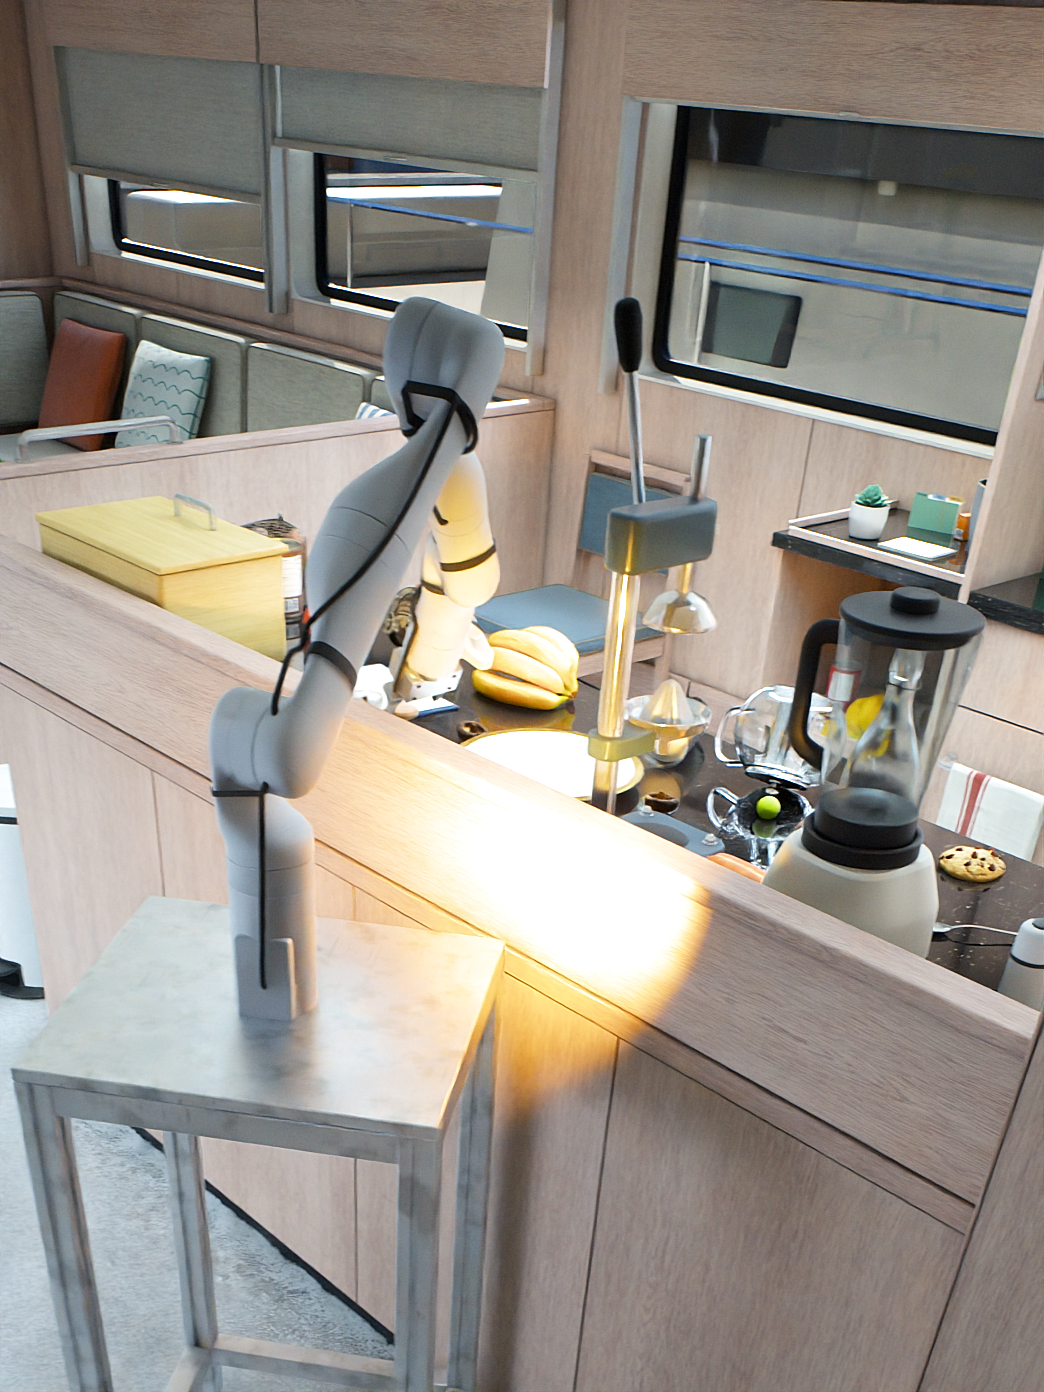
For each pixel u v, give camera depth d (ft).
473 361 4.691
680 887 5.096
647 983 5.466
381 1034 5.277
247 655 6.626
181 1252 7.094
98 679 7.544
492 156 13.101
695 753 7.107
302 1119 4.924
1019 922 5.867
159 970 5.561
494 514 13.936
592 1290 6.516
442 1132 4.984
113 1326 8.252
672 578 13.312
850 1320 5.396
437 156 13.543
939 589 10.145
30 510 11.110
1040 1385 4.655
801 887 5.295
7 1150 9.473
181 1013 5.329
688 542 5.329
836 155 17.726
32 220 18.275
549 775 6.750
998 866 6.168
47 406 18.074
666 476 13.011
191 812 7.397
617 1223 6.188
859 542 10.797
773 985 5.015
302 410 15.648
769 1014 5.082
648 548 5.212
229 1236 8.903
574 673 7.498
